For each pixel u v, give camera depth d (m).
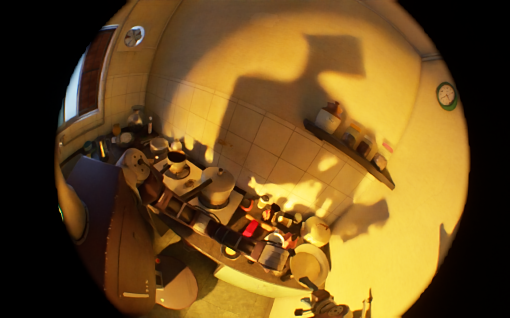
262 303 0.785
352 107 0.600
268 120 0.774
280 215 0.967
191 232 0.578
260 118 0.782
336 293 0.390
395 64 0.347
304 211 0.966
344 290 0.364
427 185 0.232
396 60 0.326
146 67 0.766
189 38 0.638
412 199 0.312
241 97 0.765
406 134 0.474
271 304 0.748
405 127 0.490
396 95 0.444
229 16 0.514
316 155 0.774
